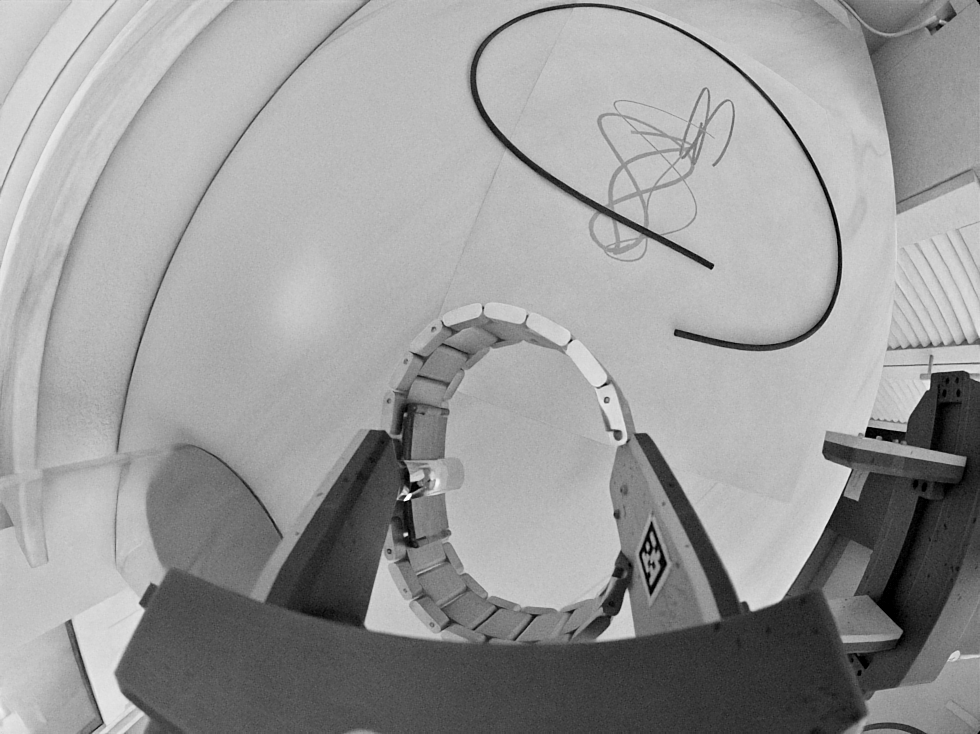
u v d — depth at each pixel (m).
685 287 0.155
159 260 0.166
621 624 0.154
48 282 0.073
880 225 0.147
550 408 0.158
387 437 0.094
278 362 0.165
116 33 0.066
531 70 0.161
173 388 0.169
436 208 0.162
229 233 0.168
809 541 0.149
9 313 0.065
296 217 0.166
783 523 0.150
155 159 0.123
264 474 0.165
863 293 0.148
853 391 0.149
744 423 0.153
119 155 0.097
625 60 0.158
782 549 0.150
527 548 0.158
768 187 0.153
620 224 0.157
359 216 0.164
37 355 0.076
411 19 0.166
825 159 0.150
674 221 0.156
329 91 0.167
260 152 0.168
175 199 0.154
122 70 0.062
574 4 0.157
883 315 0.147
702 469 0.154
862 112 0.146
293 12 0.132
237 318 0.167
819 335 0.151
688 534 0.056
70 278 0.100
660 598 0.056
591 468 0.157
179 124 0.124
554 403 0.158
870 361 0.148
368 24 0.167
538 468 0.158
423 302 0.162
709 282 0.155
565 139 0.159
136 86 0.069
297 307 0.165
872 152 0.146
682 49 0.156
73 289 0.105
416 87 0.164
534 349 0.159
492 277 0.160
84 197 0.076
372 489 0.080
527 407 0.158
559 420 0.158
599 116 0.159
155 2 0.065
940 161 0.108
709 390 0.154
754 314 0.153
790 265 0.152
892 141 0.183
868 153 0.147
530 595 0.157
